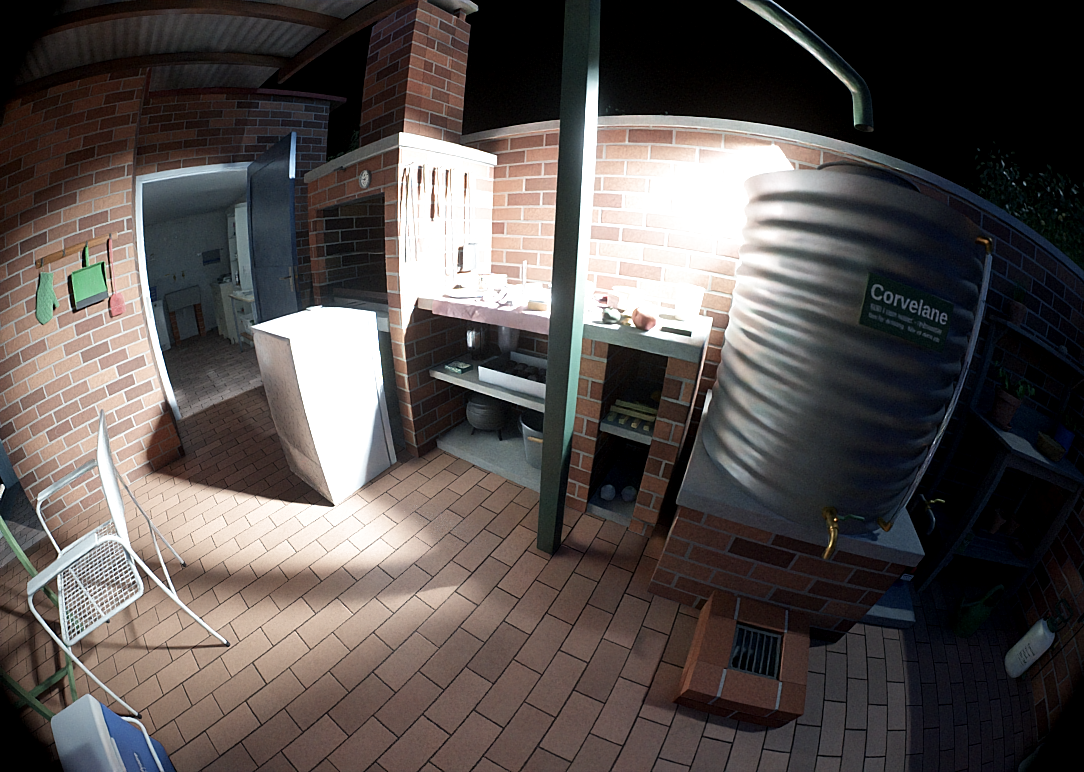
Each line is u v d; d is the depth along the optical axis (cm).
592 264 174.3
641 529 145.5
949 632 57.9
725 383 104.1
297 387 122.4
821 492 73.4
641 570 128.6
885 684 55.8
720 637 84.0
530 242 187.2
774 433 82.5
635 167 144.7
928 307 45.0
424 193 145.6
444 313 154.4
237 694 55.7
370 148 130.1
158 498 118.4
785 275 73.7
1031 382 55.9
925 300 45.1
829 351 66.0
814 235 61.9
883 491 63.8
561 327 98.4
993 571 68.2
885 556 64.3
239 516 127.9
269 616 87.9
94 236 71.9
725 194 129.4
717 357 158.1
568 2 58.7
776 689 63.0
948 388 52.0
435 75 145.9
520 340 213.7
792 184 64.3
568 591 119.7
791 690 61.1
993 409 68.4
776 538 85.2
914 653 60.3
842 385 65.0
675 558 106.4
